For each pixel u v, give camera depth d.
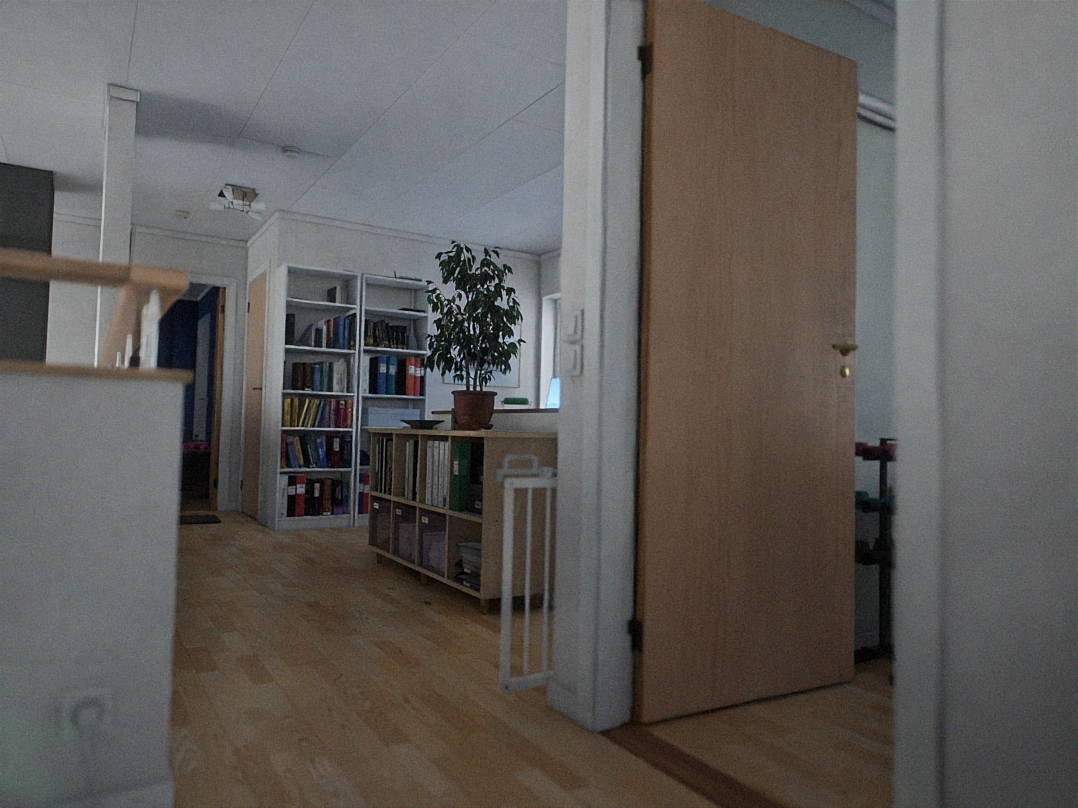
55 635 1.383
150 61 3.436
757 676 2.170
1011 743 1.088
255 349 6.335
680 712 2.031
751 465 2.179
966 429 1.161
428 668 2.415
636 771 1.716
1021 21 1.117
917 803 1.190
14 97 3.855
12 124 4.210
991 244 1.141
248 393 6.519
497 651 2.617
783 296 2.260
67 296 6.028
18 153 4.669
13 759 1.344
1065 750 1.029
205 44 3.270
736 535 2.144
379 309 5.888
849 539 2.375
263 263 6.186
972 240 1.165
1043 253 1.078
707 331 2.111
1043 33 1.090
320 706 2.067
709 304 2.117
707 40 2.138
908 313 1.237
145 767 1.458
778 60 2.274
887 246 2.855
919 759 1.190
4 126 4.242
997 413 1.123
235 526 5.633
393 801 1.552
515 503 3.160
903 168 1.256
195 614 3.026
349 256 6.053
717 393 2.123
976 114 1.168
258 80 3.601
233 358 6.693
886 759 1.810
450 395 6.519
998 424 1.121
